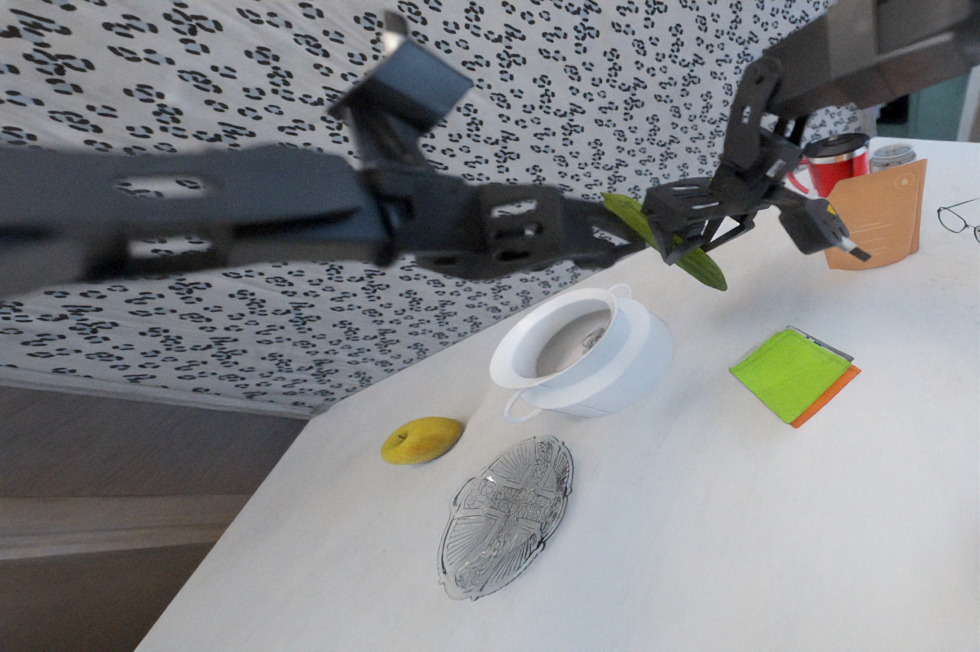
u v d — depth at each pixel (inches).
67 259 2.96
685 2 19.61
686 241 9.48
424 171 5.27
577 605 10.34
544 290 27.78
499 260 6.07
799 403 12.61
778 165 8.26
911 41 5.28
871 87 6.57
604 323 21.96
